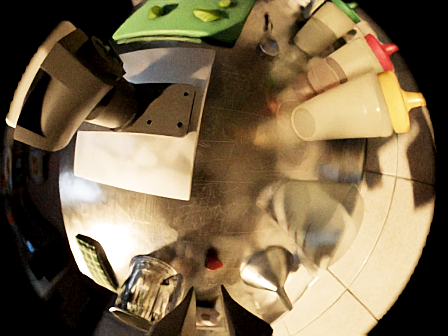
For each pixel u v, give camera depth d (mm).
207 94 173
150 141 161
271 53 163
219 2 121
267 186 195
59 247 837
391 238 58
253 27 158
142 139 159
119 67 65
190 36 152
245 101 178
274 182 196
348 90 168
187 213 190
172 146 164
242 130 183
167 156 165
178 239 194
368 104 130
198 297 216
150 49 140
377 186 117
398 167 72
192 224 193
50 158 856
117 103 100
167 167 167
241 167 189
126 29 121
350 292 84
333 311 86
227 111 178
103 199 176
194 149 167
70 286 718
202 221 194
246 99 178
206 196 190
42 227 665
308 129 191
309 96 184
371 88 109
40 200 864
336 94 188
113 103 94
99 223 180
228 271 210
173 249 196
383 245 70
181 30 138
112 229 183
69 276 832
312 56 174
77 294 788
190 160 168
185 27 138
